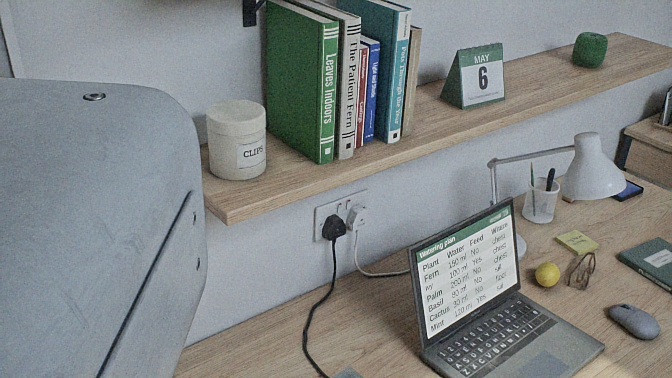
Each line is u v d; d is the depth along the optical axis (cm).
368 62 107.9
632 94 209.0
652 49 171.7
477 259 133.3
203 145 111.7
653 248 161.9
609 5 177.3
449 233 126.9
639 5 187.7
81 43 92.3
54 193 13.1
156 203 15.3
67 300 11.4
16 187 13.1
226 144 98.4
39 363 10.3
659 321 140.9
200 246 19.2
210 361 125.3
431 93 137.0
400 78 109.6
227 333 132.2
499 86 134.1
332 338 132.3
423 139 117.4
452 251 128.0
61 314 11.1
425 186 159.0
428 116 126.5
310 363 126.1
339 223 139.4
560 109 184.2
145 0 95.5
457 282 130.2
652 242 164.2
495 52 131.8
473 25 144.7
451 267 128.4
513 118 130.0
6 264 11.1
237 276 131.6
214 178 102.0
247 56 110.8
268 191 99.2
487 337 131.9
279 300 142.9
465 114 128.1
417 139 117.3
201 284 20.3
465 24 142.8
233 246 127.4
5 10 81.2
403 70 109.3
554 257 160.1
